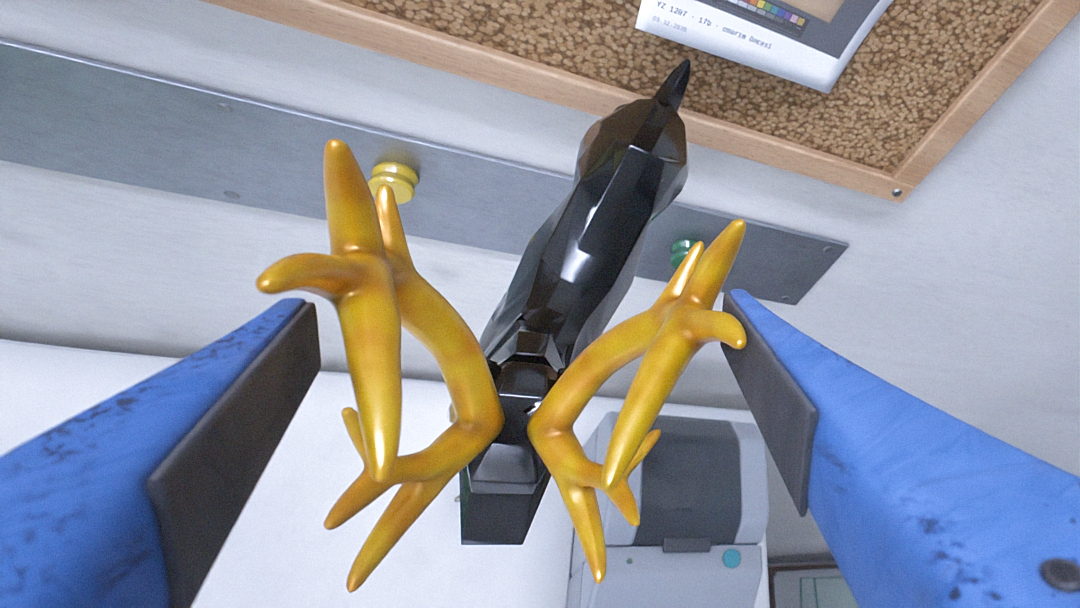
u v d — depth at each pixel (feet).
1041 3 1.366
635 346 0.549
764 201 1.769
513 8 1.195
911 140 1.625
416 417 2.062
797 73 1.362
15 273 1.541
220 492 0.271
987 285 2.288
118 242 1.522
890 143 1.621
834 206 1.831
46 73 1.165
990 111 1.642
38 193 1.380
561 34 1.251
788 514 4.021
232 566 1.683
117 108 1.244
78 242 1.502
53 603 0.179
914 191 1.835
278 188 1.454
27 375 1.651
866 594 0.281
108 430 0.244
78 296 1.637
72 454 0.229
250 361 0.312
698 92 1.409
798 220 1.854
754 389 0.416
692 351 0.456
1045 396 3.175
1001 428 3.425
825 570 4.821
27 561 0.183
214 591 1.644
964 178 1.826
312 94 1.307
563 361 0.791
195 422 0.264
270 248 1.615
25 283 1.572
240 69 1.242
